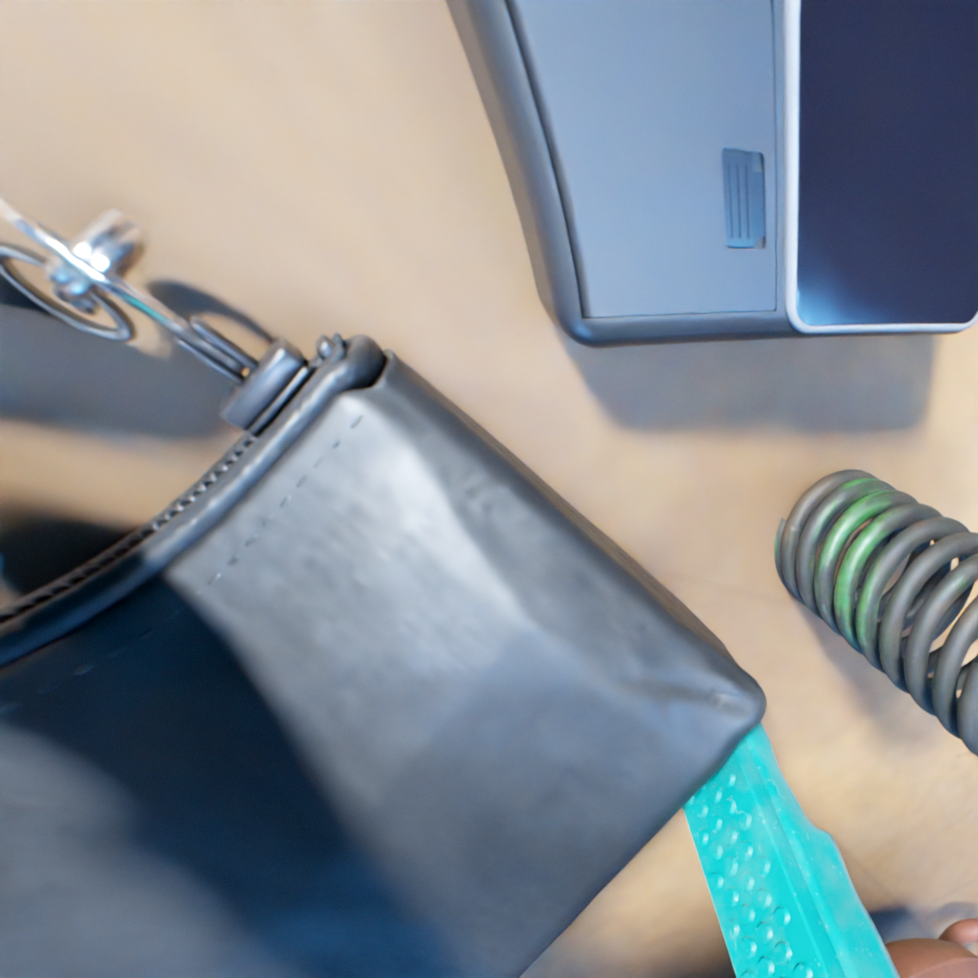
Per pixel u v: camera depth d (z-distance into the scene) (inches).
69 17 2.68
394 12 2.81
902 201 2.95
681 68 2.50
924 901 10.08
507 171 2.88
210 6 2.71
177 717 2.97
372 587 2.93
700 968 7.93
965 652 3.52
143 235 2.61
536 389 3.52
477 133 2.95
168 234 2.82
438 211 2.98
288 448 2.71
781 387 4.22
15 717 2.90
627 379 3.73
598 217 2.59
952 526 4.12
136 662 2.88
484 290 3.16
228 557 2.79
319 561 2.86
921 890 9.79
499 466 3.04
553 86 2.41
